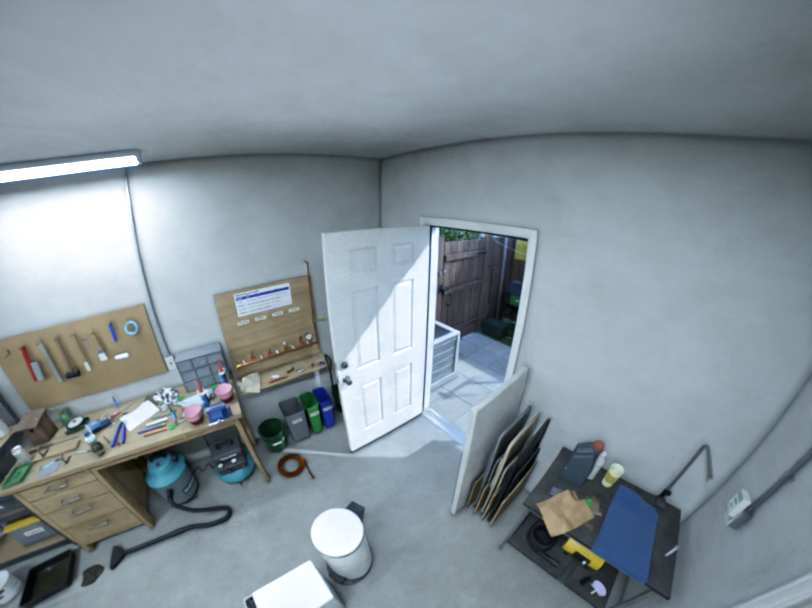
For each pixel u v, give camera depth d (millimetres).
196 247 1610
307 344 2405
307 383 2616
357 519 1227
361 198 2423
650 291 1006
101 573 801
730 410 727
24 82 243
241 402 2164
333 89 797
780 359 554
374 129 1385
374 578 1246
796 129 349
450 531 1590
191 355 1674
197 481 1676
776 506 395
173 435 1260
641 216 964
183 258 1563
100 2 183
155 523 1254
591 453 1089
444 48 539
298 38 456
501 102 887
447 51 553
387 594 1147
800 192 423
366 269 1860
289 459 2171
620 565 706
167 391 1624
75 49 242
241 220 1786
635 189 950
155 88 493
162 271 1476
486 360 3922
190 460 1884
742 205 599
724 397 751
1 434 700
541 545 1193
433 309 2505
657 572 632
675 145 743
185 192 1436
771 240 538
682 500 896
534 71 596
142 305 1405
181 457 1579
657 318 997
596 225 1159
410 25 441
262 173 1771
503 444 1552
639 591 815
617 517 923
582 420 1419
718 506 678
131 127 676
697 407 857
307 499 1799
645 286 1023
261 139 1329
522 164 1389
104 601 680
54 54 226
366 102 956
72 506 816
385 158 2350
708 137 627
